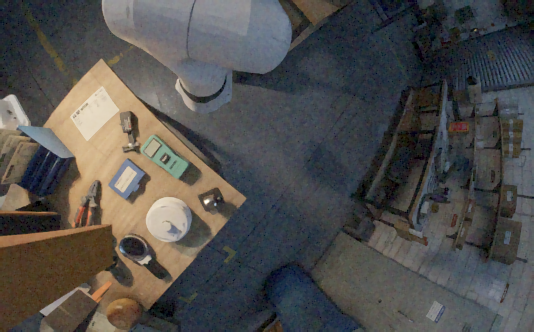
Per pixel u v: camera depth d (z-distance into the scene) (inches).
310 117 65.58
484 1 70.64
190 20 5.03
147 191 16.12
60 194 11.20
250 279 56.23
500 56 57.56
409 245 57.45
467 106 71.81
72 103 11.89
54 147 9.90
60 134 11.32
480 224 37.34
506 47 53.86
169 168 16.17
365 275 50.28
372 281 46.57
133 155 15.45
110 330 11.58
